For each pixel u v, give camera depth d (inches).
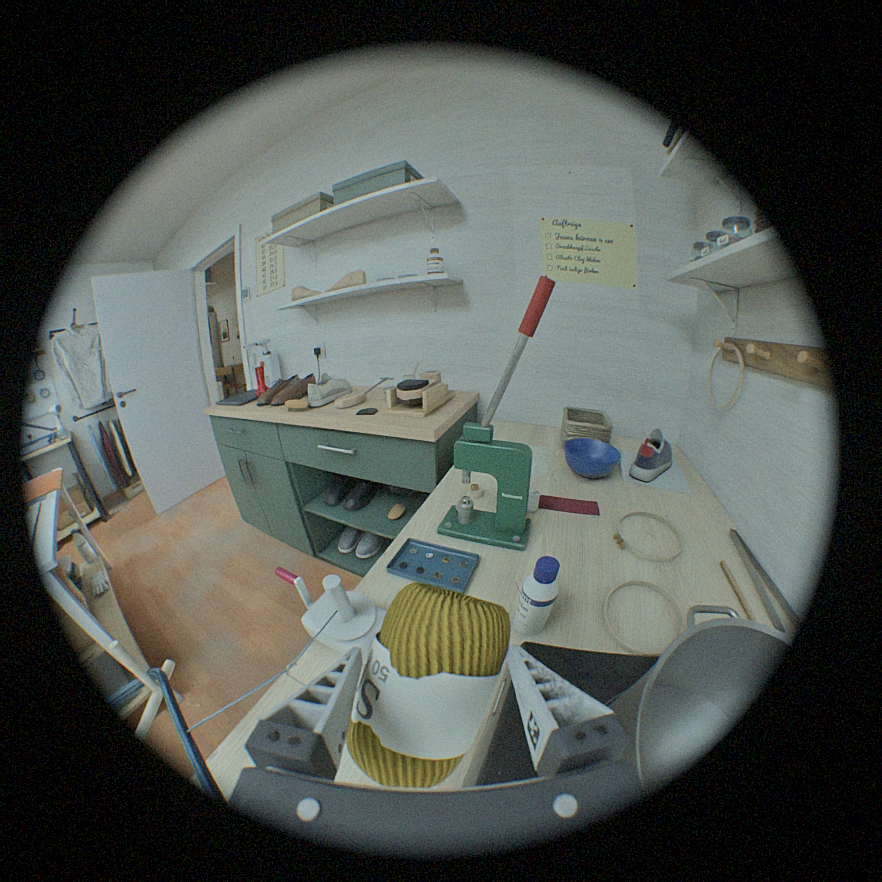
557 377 40.92
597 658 9.45
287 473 47.08
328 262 47.34
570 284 34.46
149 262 73.76
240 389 205.98
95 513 59.21
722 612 6.07
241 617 41.99
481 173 31.20
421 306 44.75
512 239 34.77
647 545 18.50
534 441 38.57
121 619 28.75
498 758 6.30
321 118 32.82
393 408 37.34
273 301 56.15
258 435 46.88
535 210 31.34
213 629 38.02
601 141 22.00
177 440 74.50
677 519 20.53
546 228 32.02
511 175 29.84
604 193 25.97
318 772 1.99
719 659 5.50
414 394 35.52
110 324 45.73
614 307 33.08
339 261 46.47
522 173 29.09
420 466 35.02
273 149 38.93
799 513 10.30
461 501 22.29
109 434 75.18
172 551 55.18
